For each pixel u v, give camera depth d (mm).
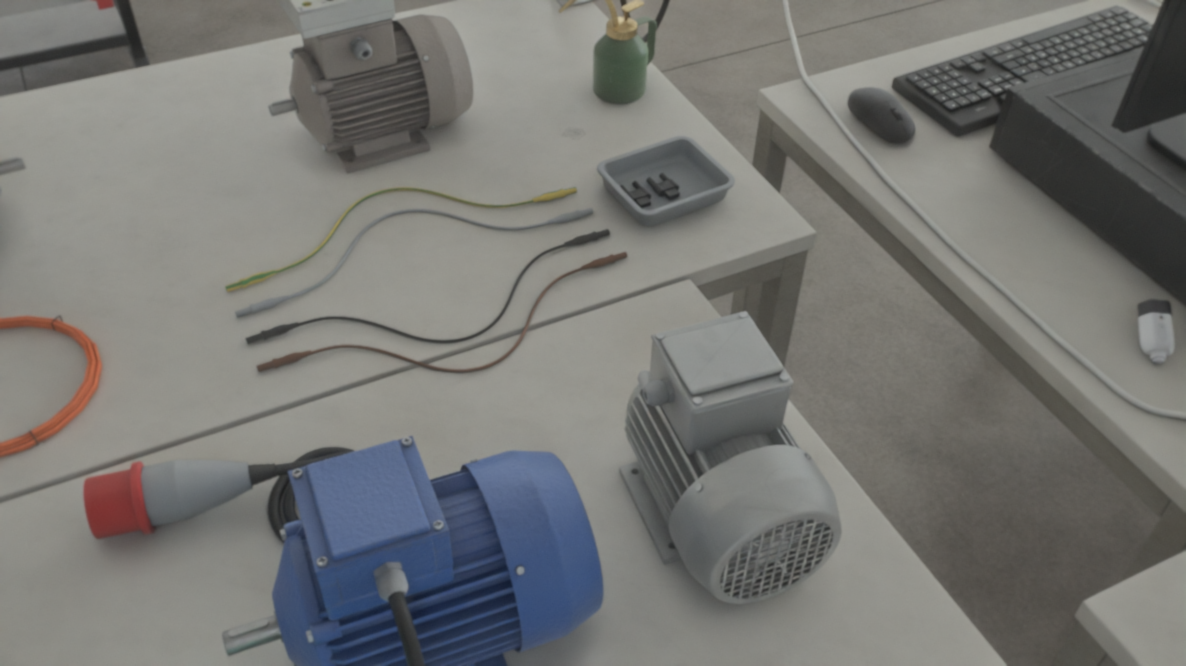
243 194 1373
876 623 972
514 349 1193
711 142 1472
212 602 972
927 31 3165
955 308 1323
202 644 944
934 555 1920
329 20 1286
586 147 1458
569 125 1492
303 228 1330
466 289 1261
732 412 923
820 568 1010
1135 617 982
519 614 849
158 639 946
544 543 850
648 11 3211
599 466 1087
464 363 1180
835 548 954
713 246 1323
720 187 1355
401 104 1382
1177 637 969
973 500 2005
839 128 1501
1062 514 1988
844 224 2549
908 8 3258
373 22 1315
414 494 804
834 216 2569
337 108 1352
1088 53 1608
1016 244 1338
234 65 1577
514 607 861
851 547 1027
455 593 844
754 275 1352
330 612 800
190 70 1565
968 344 2284
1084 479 2045
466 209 1362
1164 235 1258
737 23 3174
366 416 1125
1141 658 954
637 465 1076
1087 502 2008
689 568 940
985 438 2108
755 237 1337
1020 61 1584
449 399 1144
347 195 1376
